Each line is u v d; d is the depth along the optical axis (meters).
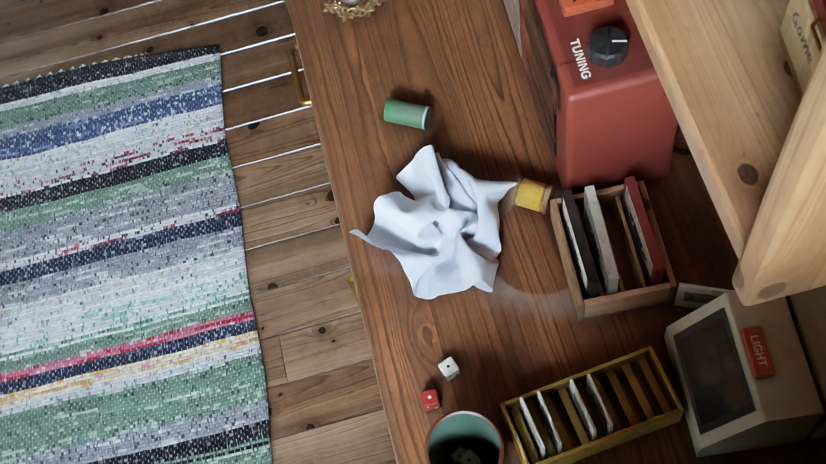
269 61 2.104
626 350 0.968
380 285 1.032
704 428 0.888
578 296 0.956
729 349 0.872
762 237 0.454
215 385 1.803
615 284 0.939
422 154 1.021
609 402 0.927
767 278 0.483
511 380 0.970
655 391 0.925
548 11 0.912
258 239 1.925
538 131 1.086
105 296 1.910
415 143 1.100
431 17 1.171
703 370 0.895
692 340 0.910
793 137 0.388
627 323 0.980
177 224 1.958
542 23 0.914
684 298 0.964
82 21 2.218
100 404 1.817
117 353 1.856
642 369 0.936
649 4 0.565
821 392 0.849
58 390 1.839
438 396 0.968
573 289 0.961
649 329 0.974
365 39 1.170
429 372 0.985
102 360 1.854
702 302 0.963
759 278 0.482
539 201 1.019
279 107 2.051
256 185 1.978
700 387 0.896
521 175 1.065
